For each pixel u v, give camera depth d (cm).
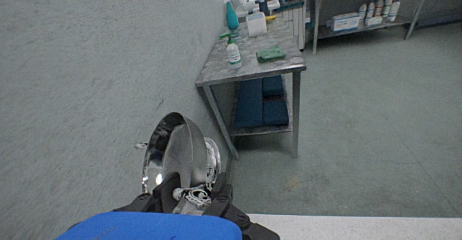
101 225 8.6
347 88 170.2
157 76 59.6
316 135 138.4
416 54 182.8
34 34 27.7
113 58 42.8
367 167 109.4
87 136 35.0
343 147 124.4
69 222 30.2
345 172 110.9
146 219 9.0
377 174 104.7
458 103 125.5
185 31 83.4
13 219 23.5
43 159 27.6
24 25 26.6
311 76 201.2
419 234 25.8
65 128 31.2
